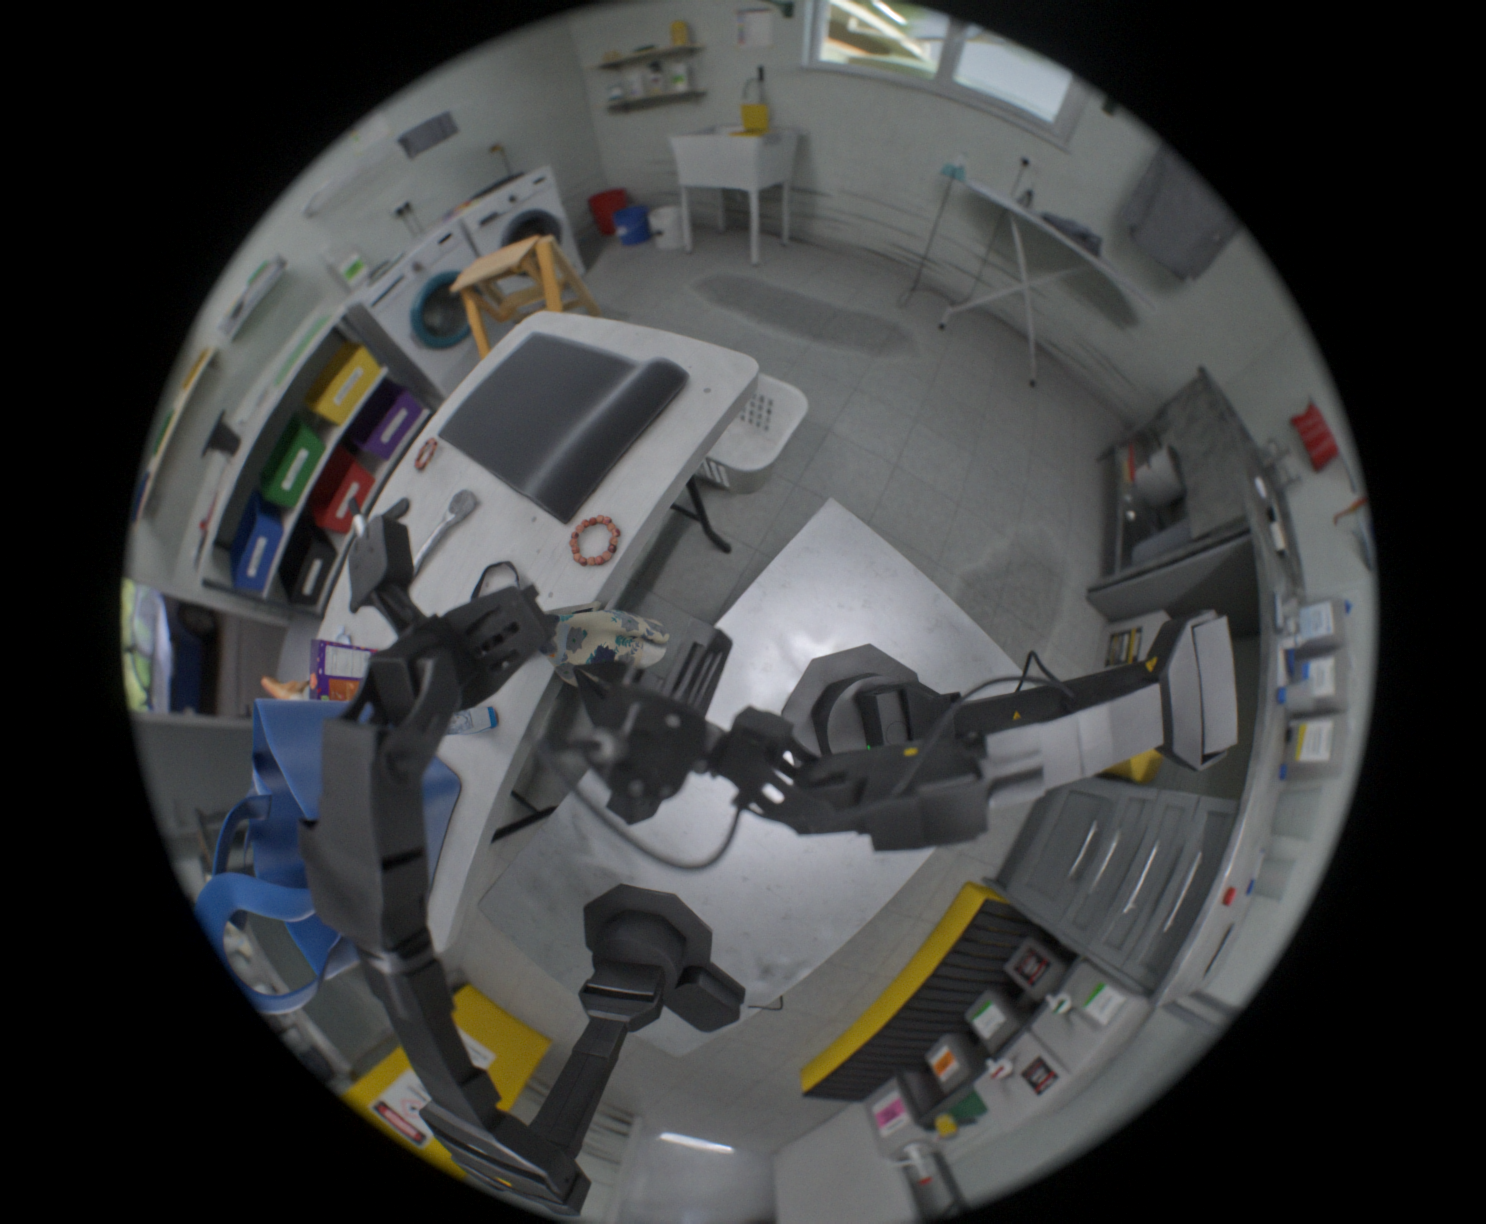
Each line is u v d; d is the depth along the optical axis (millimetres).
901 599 516
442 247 733
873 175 1011
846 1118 634
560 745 104
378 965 54
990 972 779
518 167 848
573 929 413
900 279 1605
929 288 1589
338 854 70
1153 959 235
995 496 1294
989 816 1058
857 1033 810
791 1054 839
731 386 504
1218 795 476
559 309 1092
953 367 1439
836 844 450
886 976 931
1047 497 1305
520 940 401
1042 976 603
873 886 436
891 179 993
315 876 60
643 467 475
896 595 517
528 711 412
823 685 484
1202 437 575
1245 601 494
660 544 1236
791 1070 811
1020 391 1434
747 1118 702
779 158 942
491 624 197
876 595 517
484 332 1094
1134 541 1065
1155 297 627
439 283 856
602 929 388
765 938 420
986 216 933
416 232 720
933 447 1330
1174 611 837
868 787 171
